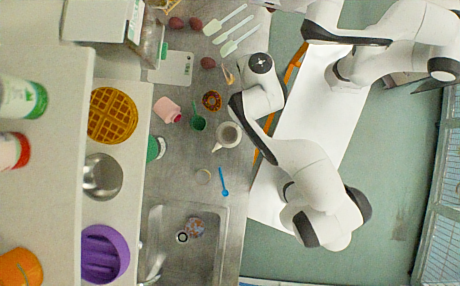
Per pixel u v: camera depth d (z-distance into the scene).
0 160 0.380
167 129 1.259
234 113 0.726
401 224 2.164
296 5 0.685
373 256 2.186
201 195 1.272
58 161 0.454
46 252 0.464
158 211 1.413
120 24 0.611
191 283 1.375
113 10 0.610
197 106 1.249
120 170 0.745
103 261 0.809
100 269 0.787
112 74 0.979
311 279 2.211
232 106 0.725
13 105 0.367
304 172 0.608
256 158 2.166
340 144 1.310
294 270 2.210
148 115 0.789
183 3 1.224
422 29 0.585
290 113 1.309
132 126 0.769
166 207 1.453
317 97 1.301
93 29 0.613
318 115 1.305
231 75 1.230
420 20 0.575
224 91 1.242
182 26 1.196
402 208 2.156
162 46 0.957
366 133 2.131
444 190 1.898
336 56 1.287
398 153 2.132
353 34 0.664
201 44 1.232
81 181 0.469
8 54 0.445
